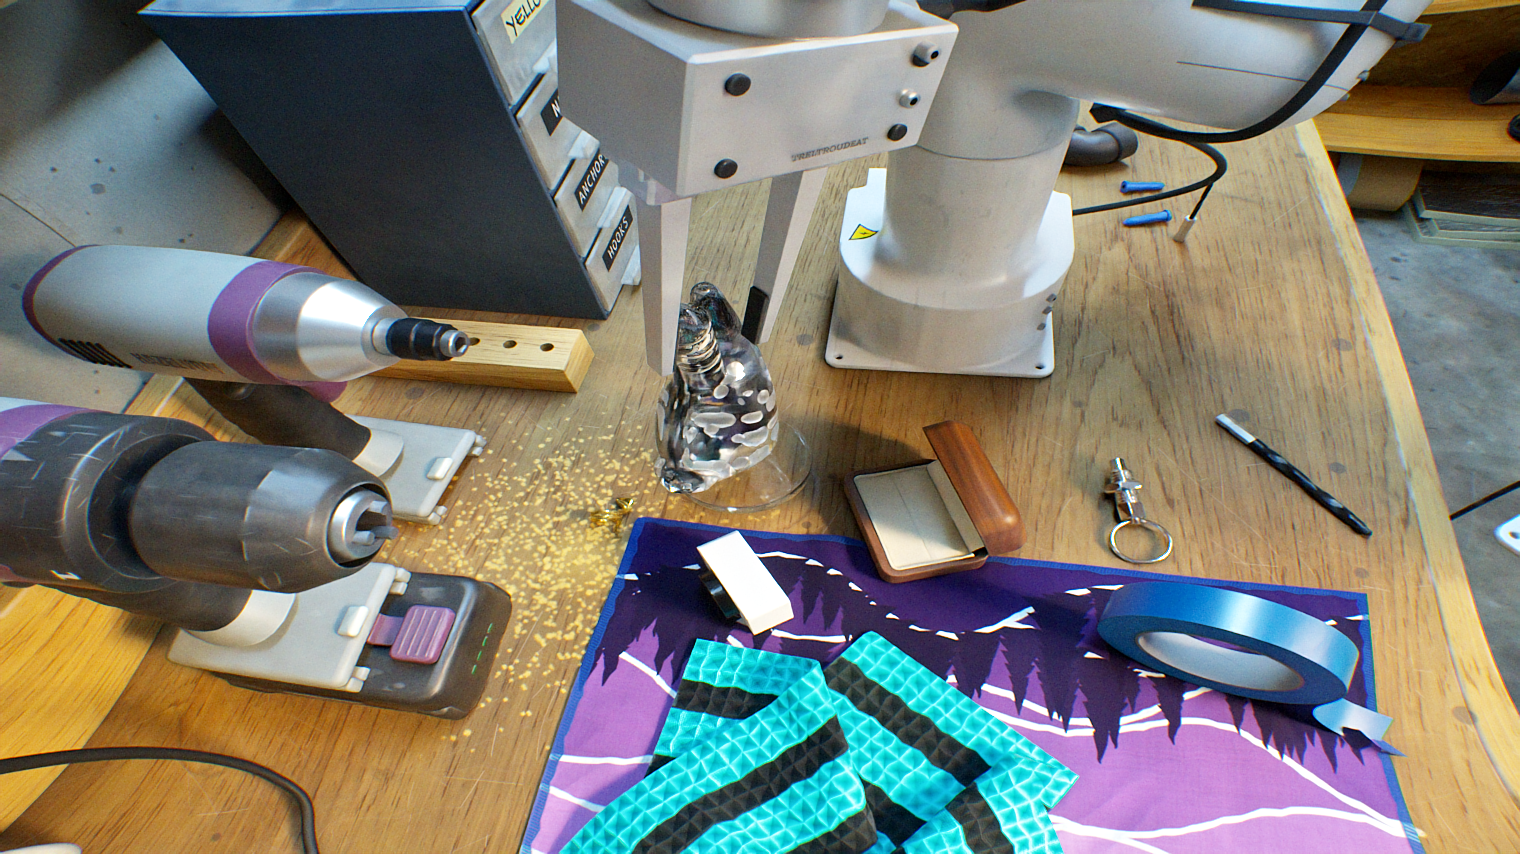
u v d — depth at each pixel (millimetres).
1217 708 364
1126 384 481
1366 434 450
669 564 424
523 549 436
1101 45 281
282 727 382
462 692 367
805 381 496
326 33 343
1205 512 427
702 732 368
